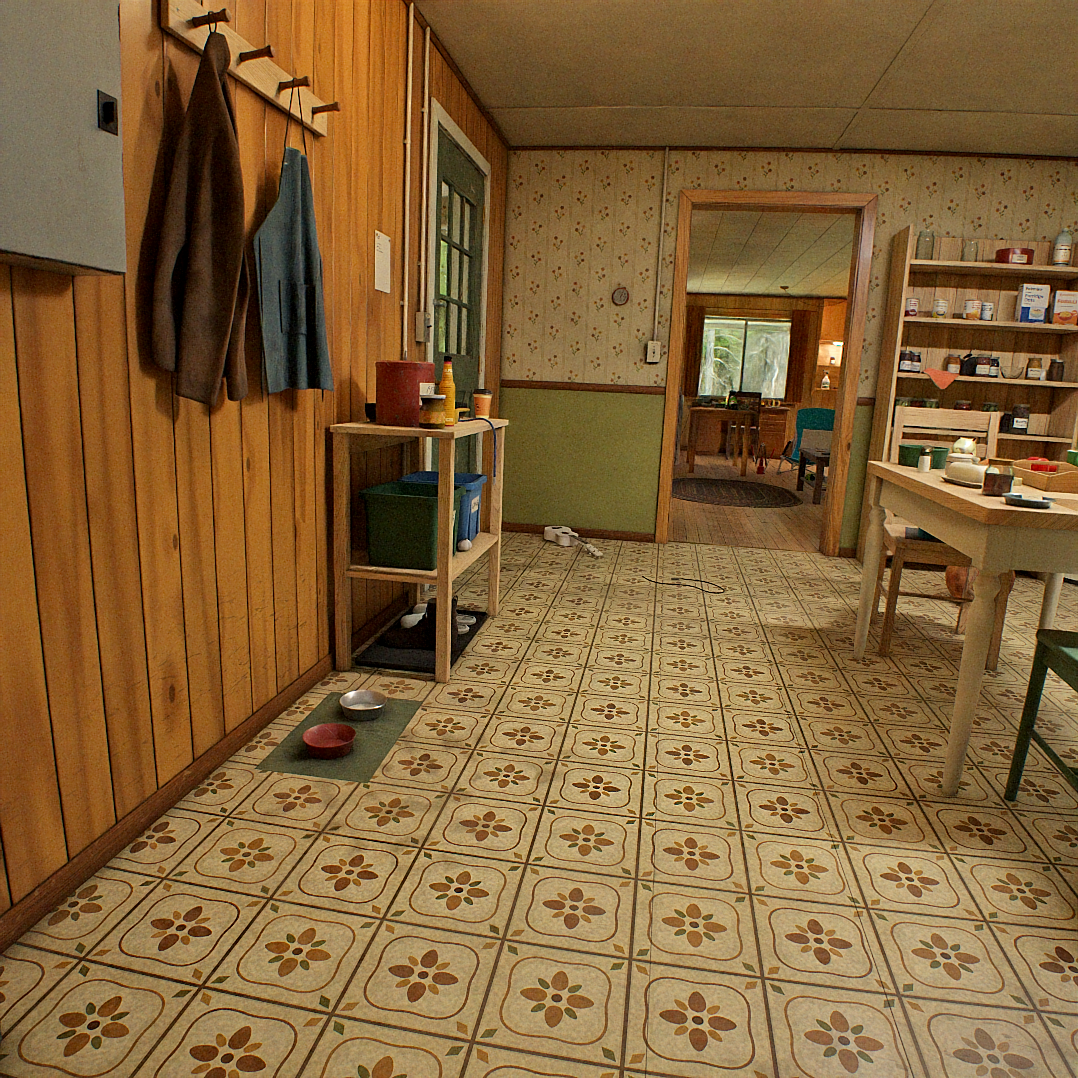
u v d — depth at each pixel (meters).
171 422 1.614
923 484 2.142
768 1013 1.193
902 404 4.147
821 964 1.303
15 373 1.199
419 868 1.531
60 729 1.354
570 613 3.276
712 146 4.278
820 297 10.921
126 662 1.526
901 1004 1.213
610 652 2.824
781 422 10.786
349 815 1.705
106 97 1.194
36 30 1.043
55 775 1.347
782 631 3.149
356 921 1.368
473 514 2.930
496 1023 1.157
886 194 4.188
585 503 4.836
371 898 1.433
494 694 2.404
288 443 2.140
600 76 3.356
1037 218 4.074
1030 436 4.026
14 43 1.009
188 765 1.765
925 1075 1.077
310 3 2.026
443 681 2.476
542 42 3.028
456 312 4.182
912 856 1.625
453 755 2.004
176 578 1.674
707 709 2.357
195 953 1.264
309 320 2.060
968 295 4.204
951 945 1.352
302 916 1.372
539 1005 1.197
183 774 1.734
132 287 1.455
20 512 1.233
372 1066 1.069
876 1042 1.137
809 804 1.828
